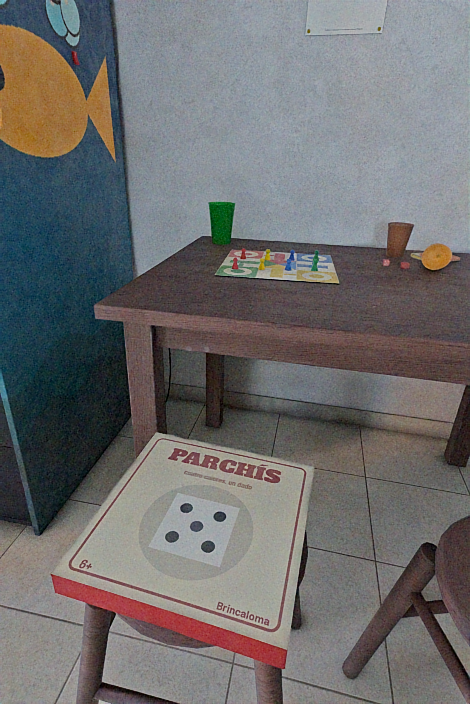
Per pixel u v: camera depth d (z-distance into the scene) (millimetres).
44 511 1188
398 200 1332
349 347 760
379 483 1410
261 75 1269
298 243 1355
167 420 1695
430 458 1536
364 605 1033
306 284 935
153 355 839
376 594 1060
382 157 1292
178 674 890
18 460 1068
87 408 1351
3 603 1015
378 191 1333
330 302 827
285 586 543
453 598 578
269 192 1402
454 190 1289
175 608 514
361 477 1433
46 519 1203
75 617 988
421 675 906
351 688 878
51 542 1167
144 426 919
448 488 1402
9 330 961
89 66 1155
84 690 636
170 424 1671
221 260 1116
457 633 986
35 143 978
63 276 1139
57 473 1228
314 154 1327
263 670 548
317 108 1274
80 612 998
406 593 718
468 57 1155
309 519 1262
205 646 523
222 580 547
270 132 1327
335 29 1186
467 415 1410
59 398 1189
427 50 1166
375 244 1401
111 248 1383
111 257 1389
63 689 863
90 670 622
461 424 1429
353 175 1328
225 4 1217
